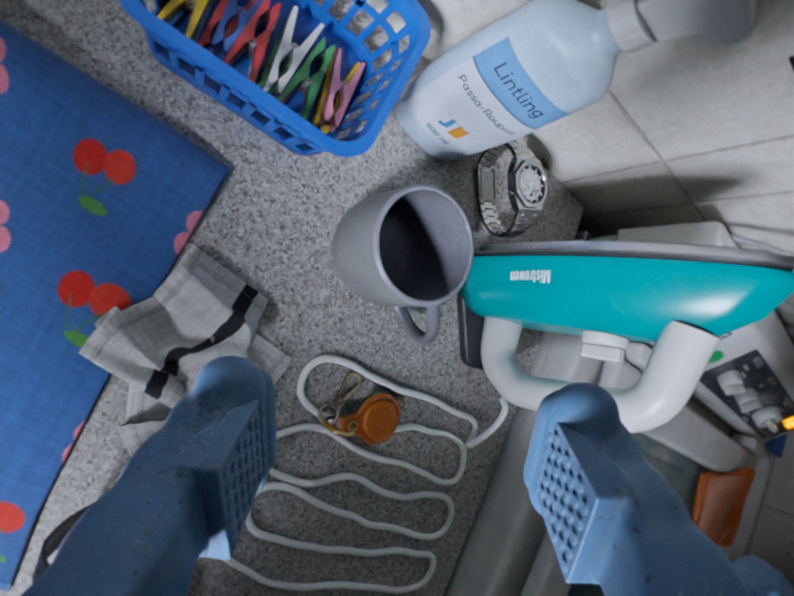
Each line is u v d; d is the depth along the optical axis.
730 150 0.324
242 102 0.295
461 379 0.414
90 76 0.243
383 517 0.374
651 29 0.195
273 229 0.316
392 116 0.363
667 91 0.301
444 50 0.362
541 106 0.267
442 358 0.401
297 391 0.326
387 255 0.358
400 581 0.387
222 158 0.294
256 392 0.099
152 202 0.262
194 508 0.074
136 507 0.064
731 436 0.669
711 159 0.344
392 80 0.285
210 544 0.080
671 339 0.251
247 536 0.312
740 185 0.354
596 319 0.292
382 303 0.312
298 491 0.327
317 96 0.324
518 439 0.441
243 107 0.276
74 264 0.247
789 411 0.585
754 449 0.637
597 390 0.099
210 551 0.080
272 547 0.322
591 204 0.497
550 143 0.424
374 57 0.329
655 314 0.260
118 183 0.254
